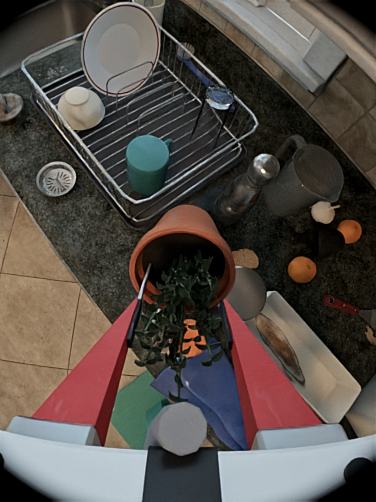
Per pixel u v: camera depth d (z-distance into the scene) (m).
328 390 0.514
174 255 0.192
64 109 0.507
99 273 0.501
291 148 0.661
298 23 0.500
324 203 0.587
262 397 0.077
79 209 0.525
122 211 0.535
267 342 0.520
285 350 0.521
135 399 1.238
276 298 0.490
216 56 0.654
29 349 1.221
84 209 0.527
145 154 0.446
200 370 0.467
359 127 0.494
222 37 0.597
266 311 0.536
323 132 0.566
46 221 0.509
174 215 0.205
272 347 0.519
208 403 0.457
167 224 0.175
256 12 0.512
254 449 0.065
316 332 0.546
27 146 0.540
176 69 0.666
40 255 1.345
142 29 0.491
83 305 1.322
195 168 0.455
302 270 0.523
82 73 0.603
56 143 0.553
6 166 0.525
